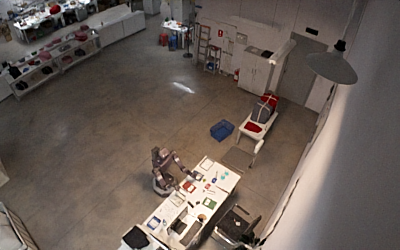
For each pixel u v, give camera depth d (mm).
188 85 6938
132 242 2817
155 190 4243
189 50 8597
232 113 6059
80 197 4242
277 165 4864
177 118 5906
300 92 6094
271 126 5583
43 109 6164
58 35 10337
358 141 1022
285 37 5382
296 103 6389
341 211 774
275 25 5358
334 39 4567
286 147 5228
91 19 11748
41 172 4604
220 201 3500
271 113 5045
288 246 1293
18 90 6591
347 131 1400
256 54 5819
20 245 2777
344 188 892
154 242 3015
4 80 6255
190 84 6976
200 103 6338
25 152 4987
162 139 5396
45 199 4134
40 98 6553
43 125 5683
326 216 929
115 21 8770
